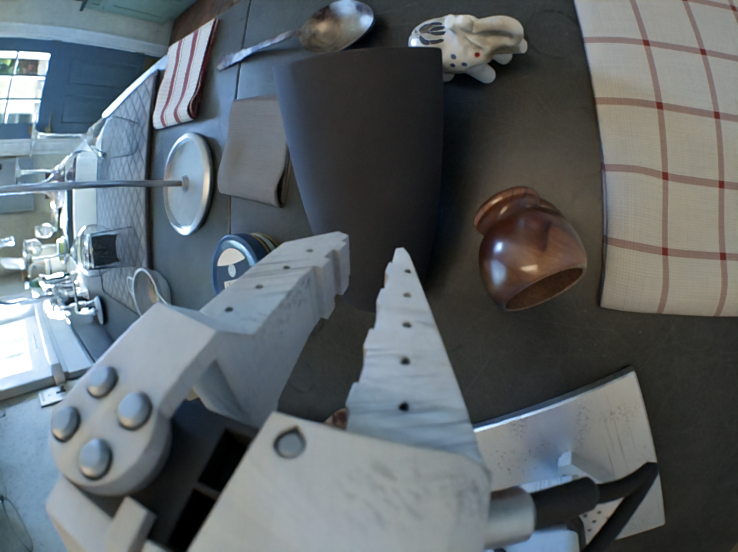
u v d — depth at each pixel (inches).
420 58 4.73
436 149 6.04
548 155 7.13
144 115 17.72
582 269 4.71
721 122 4.23
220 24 12.89
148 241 18.61
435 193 6.66
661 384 6.11
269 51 11.30
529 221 4.73
